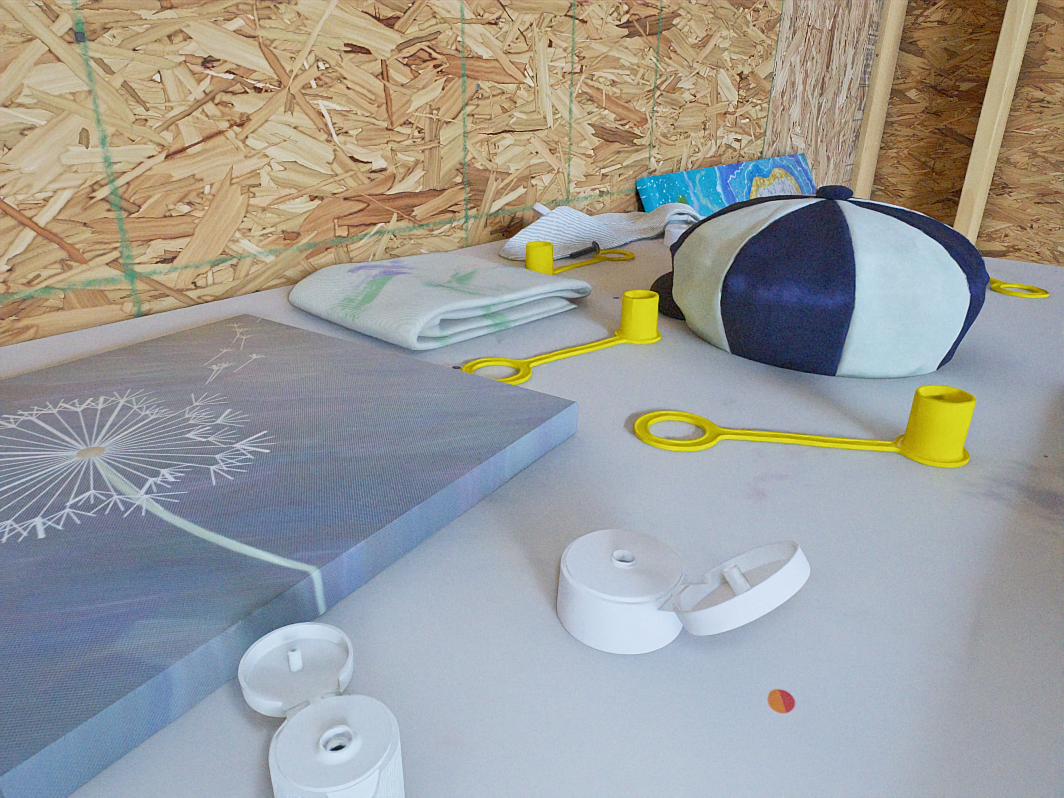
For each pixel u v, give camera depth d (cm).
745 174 133.2
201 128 58.4
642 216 94.2
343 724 16.3
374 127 71.2
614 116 101.5
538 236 76.1
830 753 18.9
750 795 17.7
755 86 132.9
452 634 22.8
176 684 19.2
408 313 46.9
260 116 61.9
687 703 20.3
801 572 19.2
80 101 51.4
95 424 32.2
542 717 19.8
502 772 18.2
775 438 35.4
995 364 46.1
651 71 105.7
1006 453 34.8
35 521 25.0
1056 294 62.5
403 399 35.2
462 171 81.8
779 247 43.5
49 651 19.4
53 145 50.9
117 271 56.3
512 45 82.7
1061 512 29.9
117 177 54.6
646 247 78.4
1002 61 163.4
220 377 37.5
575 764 18.5
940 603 24.5
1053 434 36.8
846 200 47.7
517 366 43.9
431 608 23.9
